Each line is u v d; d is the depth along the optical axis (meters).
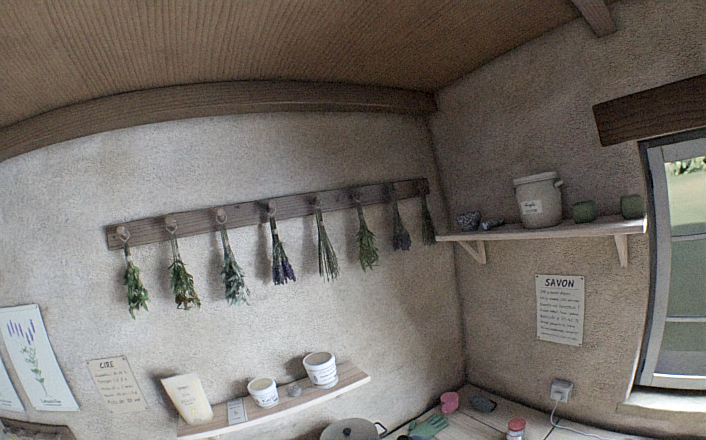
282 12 0.532
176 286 0.657
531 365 0.978
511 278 1.052
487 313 1.182
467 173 1.191
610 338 0.671
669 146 0.504
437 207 1.306
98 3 0.250
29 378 0.295
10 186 0.376
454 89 1.142
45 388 0.336
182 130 0.777
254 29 0.565
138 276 0.622
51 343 0.416
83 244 0.563
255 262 0.877
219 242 0.811
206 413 0.613
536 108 0.846
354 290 1.052
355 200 1.055
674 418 0.341
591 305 0.742
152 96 0.640
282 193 0.936
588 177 0.733
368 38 0.724
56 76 0.338
